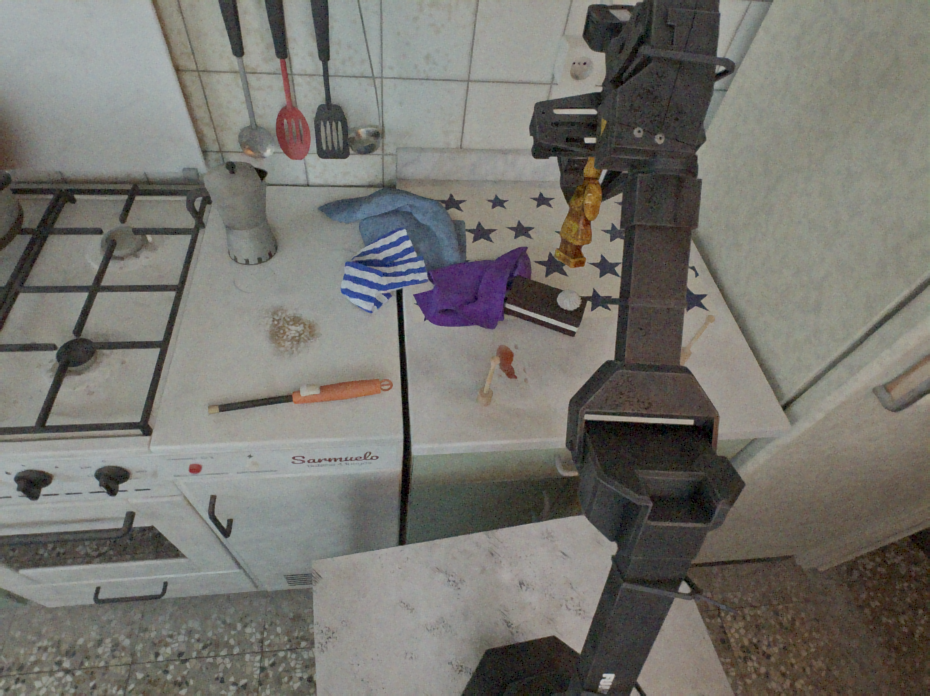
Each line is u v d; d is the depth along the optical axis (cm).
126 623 132.7
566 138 49.4
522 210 103.5
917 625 148.4
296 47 86.8
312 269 92.2
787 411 82.9
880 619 148.5
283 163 103.4
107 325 82.4
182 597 137.2
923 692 138.5
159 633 132.0
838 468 95.9
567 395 78.8
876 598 151.9
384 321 86.7
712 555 140.3
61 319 82.3
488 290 87.1
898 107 64.0
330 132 99.2
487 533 72.6
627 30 38.7
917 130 61.8
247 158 101.8
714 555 140.5
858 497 111.2
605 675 41.3
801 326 79.5
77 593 120.3
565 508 104.8
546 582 69.4
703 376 83.1
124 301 85.4
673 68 35.5
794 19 79.4
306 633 134.7
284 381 78.4
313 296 88.6
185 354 79.7
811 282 77.5
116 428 69.8
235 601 137.6
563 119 46.7
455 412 75.5
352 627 64.4
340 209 98.1
